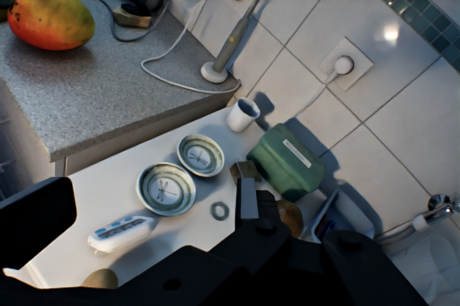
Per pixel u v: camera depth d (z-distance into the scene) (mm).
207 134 561
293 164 521
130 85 520
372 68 536
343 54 549
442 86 473
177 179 446
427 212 573
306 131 675
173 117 584
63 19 409
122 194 394
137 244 362
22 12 379
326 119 633
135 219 352
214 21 709
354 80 556
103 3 640
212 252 55
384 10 483
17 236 80
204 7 710
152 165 423
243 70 714
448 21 429
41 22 392
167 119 570
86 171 386
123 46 579
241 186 96
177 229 405
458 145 491
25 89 398
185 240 401
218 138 571
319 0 546
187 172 448
